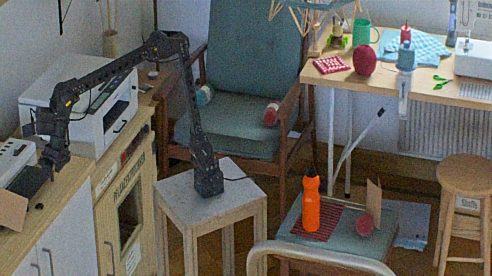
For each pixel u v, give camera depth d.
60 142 3.158
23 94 3.672
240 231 4.554
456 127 4.633
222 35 4.747
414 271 4.251
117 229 3.757
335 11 4.779
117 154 3.689
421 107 4.666
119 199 3.750
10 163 3.257
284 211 4.364
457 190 3.853
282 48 4.653
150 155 4.031
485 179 3.911
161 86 4.420
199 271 4.291
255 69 4.703
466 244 4.413
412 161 4.900
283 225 3.873
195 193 3.570
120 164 3.771
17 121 3.967
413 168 4.912
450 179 3.917
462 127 4.625
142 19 5.171
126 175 3.796
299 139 4.587
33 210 3.153
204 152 3.481
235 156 4.380
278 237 3.813
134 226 4.240
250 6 4.691
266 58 4.681
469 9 3.921
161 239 3.694
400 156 4.921
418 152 4.753
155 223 3.687
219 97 4.719
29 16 3.978
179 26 5.109
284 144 4.264
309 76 4.034
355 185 4.880
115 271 3.775
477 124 4.592
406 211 4.579
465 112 4.592
